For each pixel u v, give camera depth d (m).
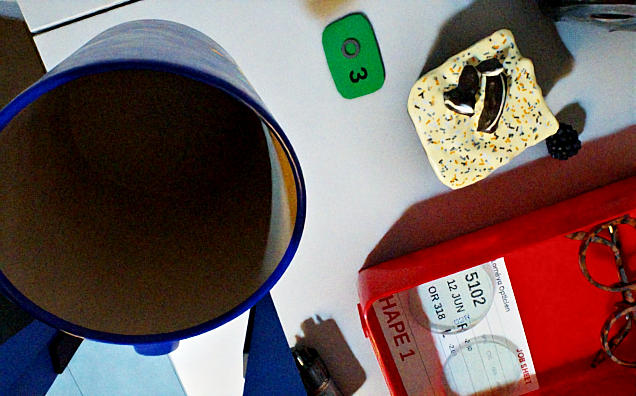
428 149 0.268
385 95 0.300
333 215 0.322
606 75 0.298
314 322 0.344
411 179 0.315
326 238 0.326
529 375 0.351
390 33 0.289
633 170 0.316
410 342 0.341
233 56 0.292
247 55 0.292
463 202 0.320
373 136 0.307
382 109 0.302
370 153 0.310
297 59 0.293
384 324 0.336
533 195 0.320
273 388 0.107
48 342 0.118
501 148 0.269
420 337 0.340
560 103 0.303
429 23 0.288
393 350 0.342
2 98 1.171
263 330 0.126
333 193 0.317
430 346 0.342
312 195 0.317
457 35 0.290
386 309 0.333
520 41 0.292
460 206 0.321
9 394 0.103
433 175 0.315
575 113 0.305
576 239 0.314
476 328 0.339
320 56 0.293
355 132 0.306
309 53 0.292
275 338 0.124
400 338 0.340
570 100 0.302
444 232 0.326
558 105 0.303
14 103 0.088
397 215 0.322
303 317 0.343
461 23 0.288
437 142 0.267
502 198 0.320
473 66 0.252
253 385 0.107
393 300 0.331
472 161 0.271
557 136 0.294
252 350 0.119
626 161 0.314
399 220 0.323
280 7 0.284
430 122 0.263
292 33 0.289
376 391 0.362
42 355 0.115
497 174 0.315
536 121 0.265
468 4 0.285
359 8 0.285
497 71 0.247
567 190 0.319
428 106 0.260
